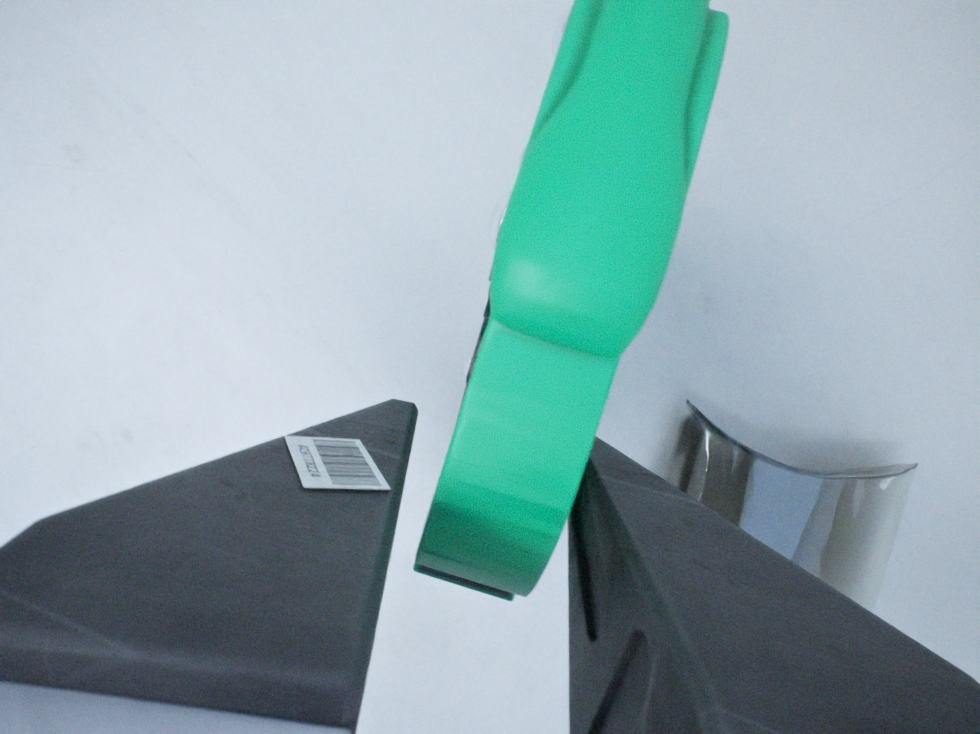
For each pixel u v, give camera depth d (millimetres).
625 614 66
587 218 68
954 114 239
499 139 240
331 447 78
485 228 241
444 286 242
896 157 240
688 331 242
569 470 71
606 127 69
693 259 241
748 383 243
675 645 55
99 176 241
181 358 243
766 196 240
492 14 239
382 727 248
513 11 239
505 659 247
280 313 243
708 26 77
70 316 243
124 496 59
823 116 239
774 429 243
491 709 247
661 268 69
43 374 244
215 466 68
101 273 242
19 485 245
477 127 240
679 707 52
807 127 240
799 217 241
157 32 240
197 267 242
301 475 69
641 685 61
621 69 70
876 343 242
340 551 57
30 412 244
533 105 240
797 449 243
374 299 242
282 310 243
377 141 240
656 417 243
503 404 71
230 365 243
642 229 68
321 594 51
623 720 64
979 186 240
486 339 71
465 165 241
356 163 241
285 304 243
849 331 242
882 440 243
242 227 242
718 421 243
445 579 91
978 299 241
